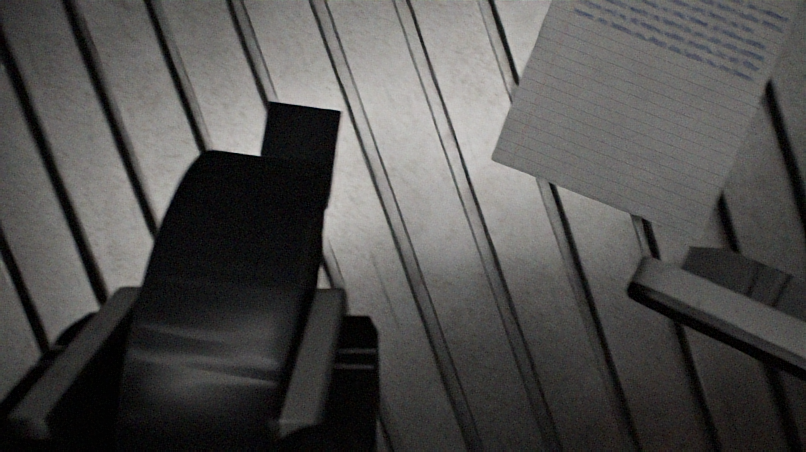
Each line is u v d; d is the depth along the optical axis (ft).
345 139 1.271
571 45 1.245
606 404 1.309
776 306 0.319
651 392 1.305
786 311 0.316
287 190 0.368
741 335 0.310
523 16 1.244
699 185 1.264
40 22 1.262
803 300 0.315
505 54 1.289
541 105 1.256
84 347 0.314
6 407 0.292
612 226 1.276
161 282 0.315
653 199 1.268
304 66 1.260
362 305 1.300
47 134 1.282
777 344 0.303
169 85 1.268
